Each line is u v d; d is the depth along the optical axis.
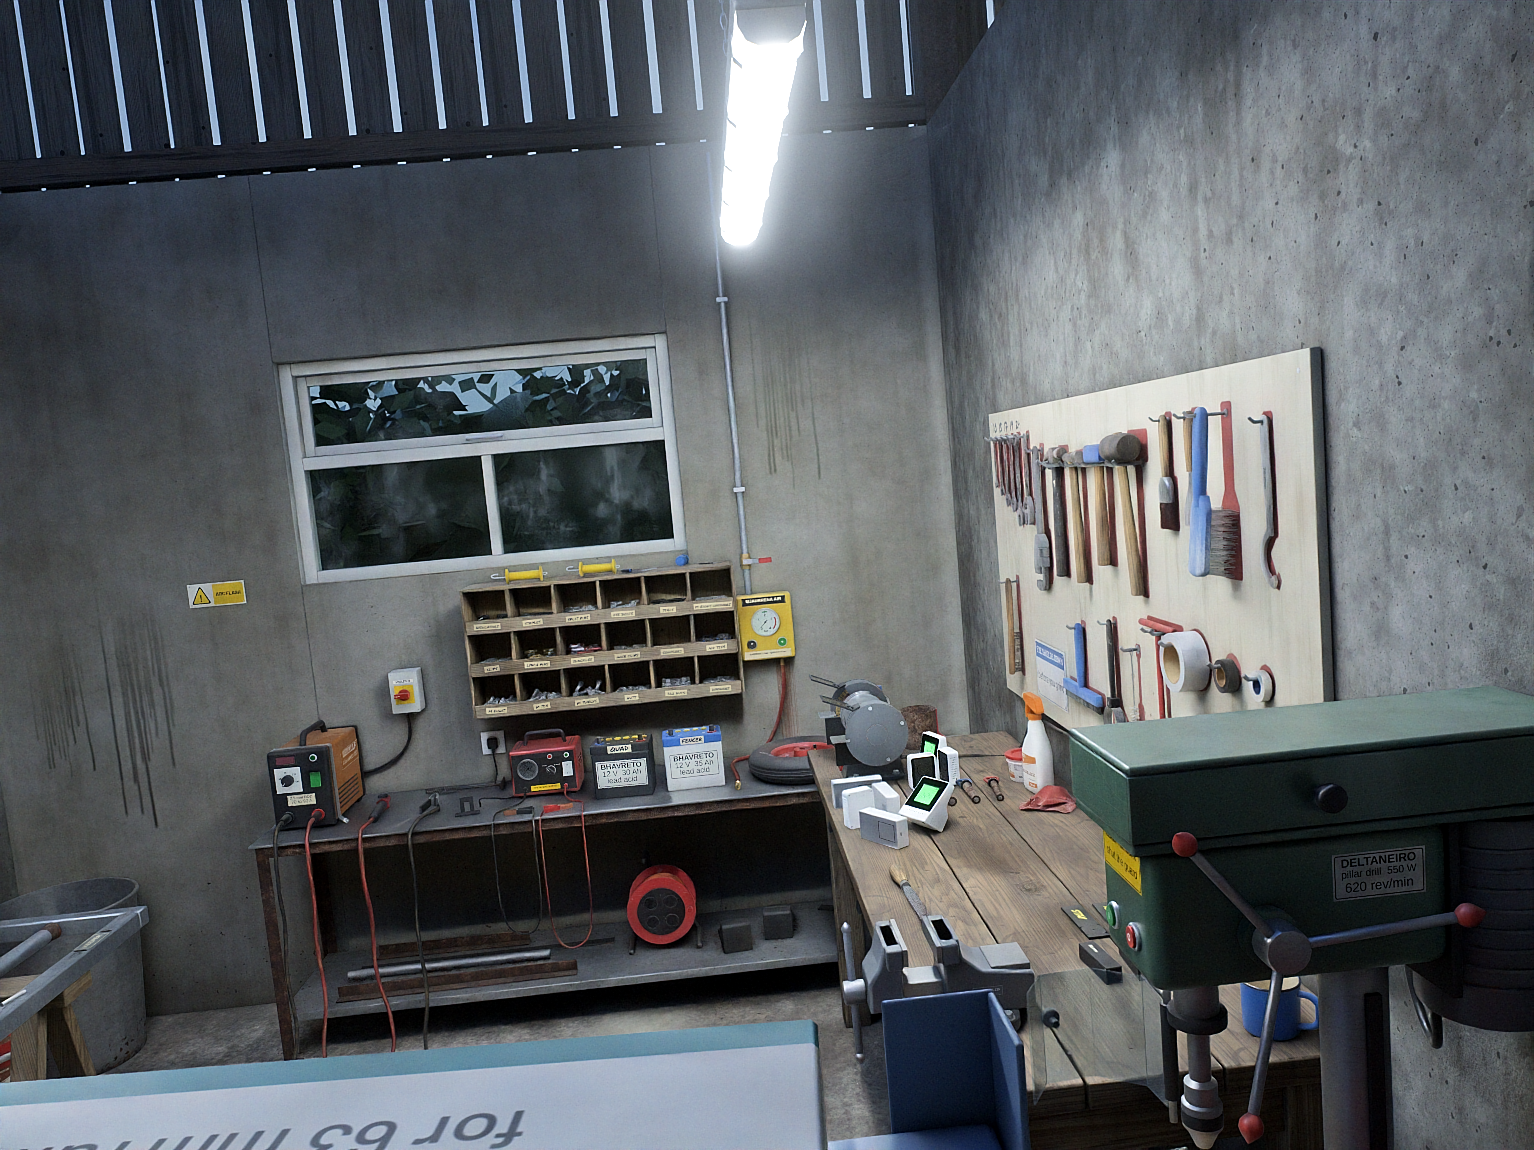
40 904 4.025
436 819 3.767
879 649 4.233
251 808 4.151
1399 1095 1.626
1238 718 1.287
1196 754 1.158
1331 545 1.669
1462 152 1.314
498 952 4.053
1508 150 1.241
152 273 3.953
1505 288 1.265
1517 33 1.212
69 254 3.930
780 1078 0.195
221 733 4.119
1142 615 2.382
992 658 3.816
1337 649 1.679
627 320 4.064
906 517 4.192
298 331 4.000
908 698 4.258
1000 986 1.815
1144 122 2.188
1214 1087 1.254
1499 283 1.274
